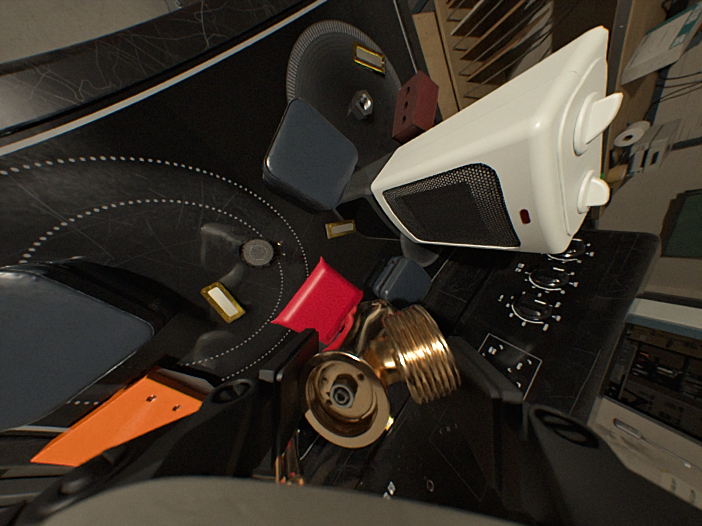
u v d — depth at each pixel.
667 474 1.457
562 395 0.252
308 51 0.248
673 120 1.215
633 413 1.657
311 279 0.295
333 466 0.352
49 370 0.155
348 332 0.091
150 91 0.187
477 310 0.366
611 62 0.915
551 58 0.166
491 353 0.312
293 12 0.234
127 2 0.717
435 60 1.283
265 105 0.233
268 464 0.059
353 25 0.271
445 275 0.490
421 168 0.226
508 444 0.050
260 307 0.270
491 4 1.368
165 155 0.198
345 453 0.355
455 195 0.222
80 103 0.170
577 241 0.334
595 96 0.151
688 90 1.258
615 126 1.079
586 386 0.249
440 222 0.281
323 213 0.294
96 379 0.169
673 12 1.046
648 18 0.943
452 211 0.245
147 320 0.179
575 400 0.245
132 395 0.201
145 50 0.182
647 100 1.288
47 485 0.803
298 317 0.287
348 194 0.311
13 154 0.161
